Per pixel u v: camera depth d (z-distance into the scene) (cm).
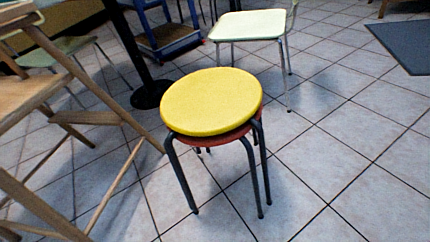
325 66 143.3
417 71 123.3
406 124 96.7
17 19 48.6
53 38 246.7
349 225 69.7
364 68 134.5
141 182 95.6
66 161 113.4
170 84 155.4
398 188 76.1
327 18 206.5
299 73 141.8
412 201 72.2
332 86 125.9
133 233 78.9
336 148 92.9
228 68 64.9
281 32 89.1
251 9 268.2
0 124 47.4
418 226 66.5
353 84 124.2
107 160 109.2
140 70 133.7
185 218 80.1
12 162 119.6
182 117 50.6
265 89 134.2
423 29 159.2
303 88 128.9
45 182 104.5
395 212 70.5
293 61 154.9
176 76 165.7
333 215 72.8
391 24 173.9
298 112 113.8
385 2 179.1
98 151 115.3
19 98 55.9
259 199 66.2
